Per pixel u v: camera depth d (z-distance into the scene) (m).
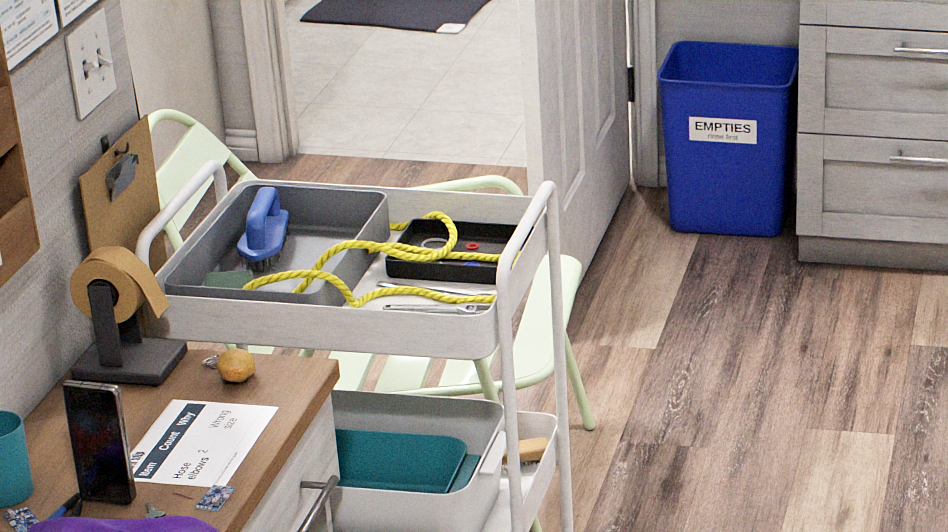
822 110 4.816
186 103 5.278
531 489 3.190
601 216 5.125
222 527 2.481
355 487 3.287
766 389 4.542
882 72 4.762
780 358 4.664
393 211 3.228
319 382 2.786
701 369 4.615
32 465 2.596
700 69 5.265
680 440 4.351
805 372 4.610
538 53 4.355
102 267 2.715
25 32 2.585
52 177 2.723
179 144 3.804
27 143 2.649
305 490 2.794
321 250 3.163
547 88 4.458
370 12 6.563
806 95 4.803
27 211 2.528
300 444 2.761
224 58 5.446
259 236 3.071
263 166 5.542
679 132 5.076
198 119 5.361
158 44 5.084
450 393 3.713
